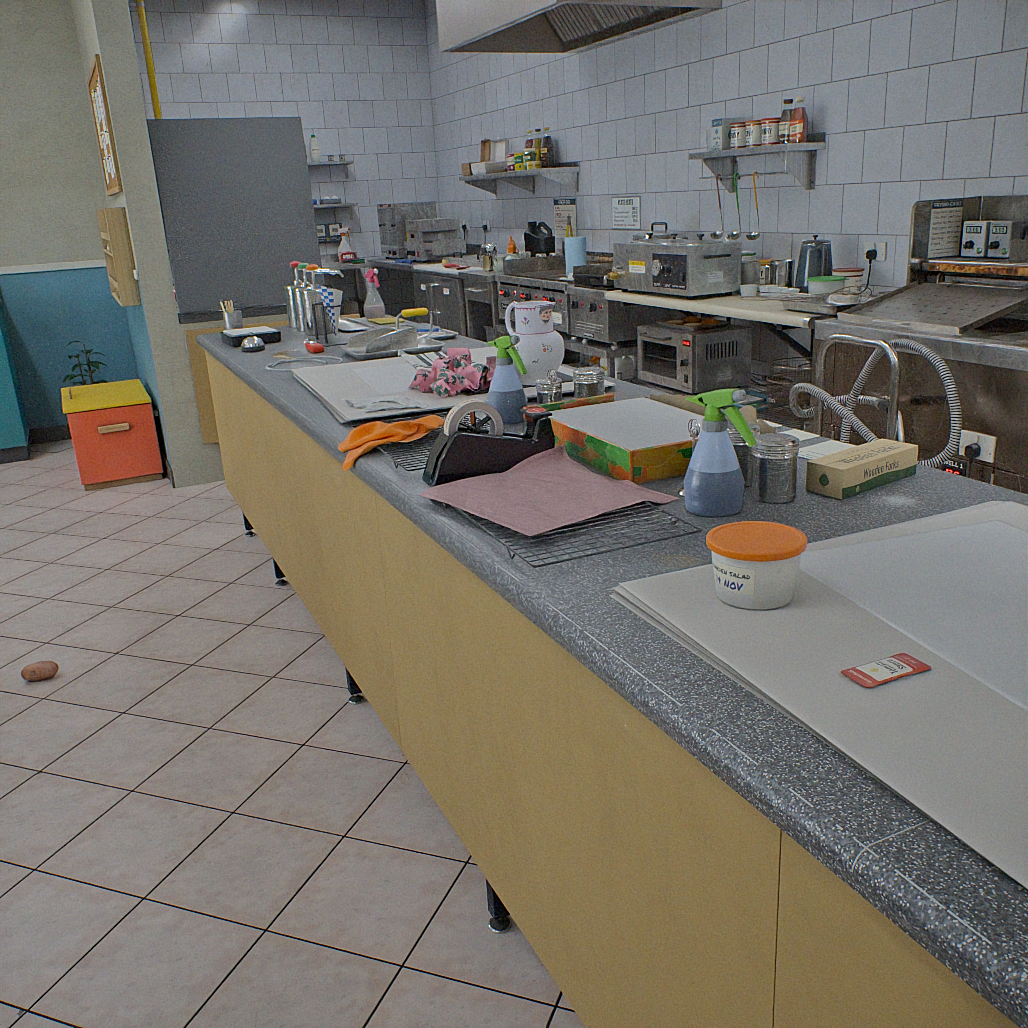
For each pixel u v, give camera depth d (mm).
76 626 3349
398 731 2081
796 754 842
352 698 2729
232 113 7278
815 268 3931
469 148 7374
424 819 2201
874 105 3781
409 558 1759
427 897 1955
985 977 620
